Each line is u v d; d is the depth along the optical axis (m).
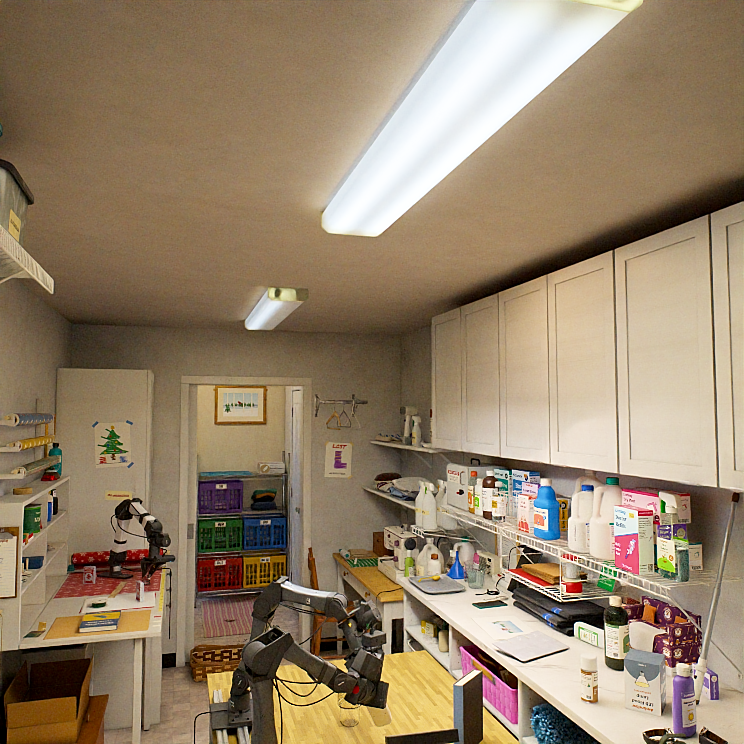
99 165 1.644
